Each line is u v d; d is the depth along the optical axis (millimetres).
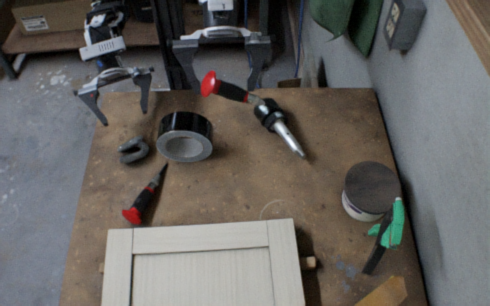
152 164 812
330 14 1004
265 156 825
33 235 1581
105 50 726
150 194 749
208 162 816
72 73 2157
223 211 751
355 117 889
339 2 948
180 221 738
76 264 682
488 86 486
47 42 2044
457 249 570
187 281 640
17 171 1769
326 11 1012
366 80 1029
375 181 712
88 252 697
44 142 1871
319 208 756
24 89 2088
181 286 635
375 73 955
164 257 664
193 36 605
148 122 877
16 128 1923
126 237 678
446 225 609
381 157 825
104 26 775
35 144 1864
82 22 2067
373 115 893
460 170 567
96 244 707
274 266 651
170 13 918
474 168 527
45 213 1645
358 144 845
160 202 761
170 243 673
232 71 2157
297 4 2224
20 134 1900
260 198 768
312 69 1467
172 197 768
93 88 764
